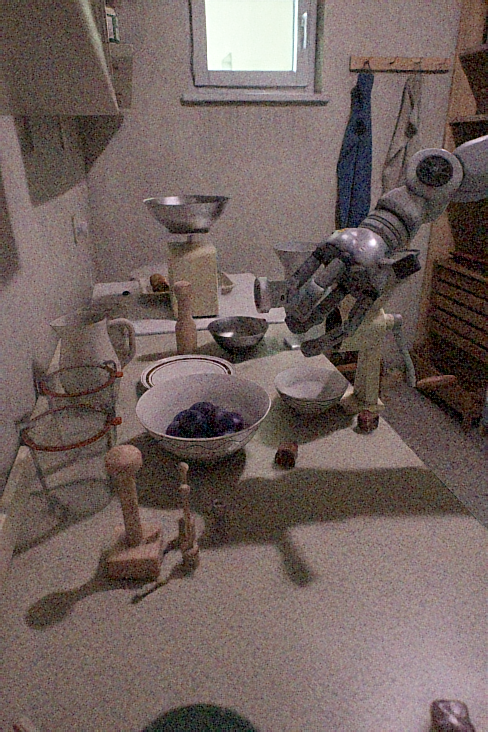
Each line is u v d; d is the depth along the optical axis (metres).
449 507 0.620
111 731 0.388
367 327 0.761
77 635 0.465
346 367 2.383
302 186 2.301
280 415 0.838
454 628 0.465
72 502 0.641
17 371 0.721
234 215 2.288
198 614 0.484
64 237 1.309
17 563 0.548
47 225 1.082
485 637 0.456
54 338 1.027
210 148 2.147
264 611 0.486
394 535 0.577
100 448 0.755
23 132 0.935
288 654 0.444
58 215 1.247
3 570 0.523
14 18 0.192
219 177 2.204
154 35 1.934
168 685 0.421
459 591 0.504
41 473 0.699
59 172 1.341
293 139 2.206
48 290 1.016
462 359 2.485
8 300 0.713
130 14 1.890
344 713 0.398
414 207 0.579
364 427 0.781
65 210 1.379
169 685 0.421
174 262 1.249
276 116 2.152
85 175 2.068
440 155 0.583
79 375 0.815
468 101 2.280
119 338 1.054
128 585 0.518
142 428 0.807
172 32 1.943
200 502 0.637
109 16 0.873
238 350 1.059
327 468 0.699
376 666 0.433
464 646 0.449
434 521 0.597
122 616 0.483
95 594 0.508
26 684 0.424
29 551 0.564
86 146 2.041
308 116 2.180
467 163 0.586
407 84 2.150
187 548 0.530
